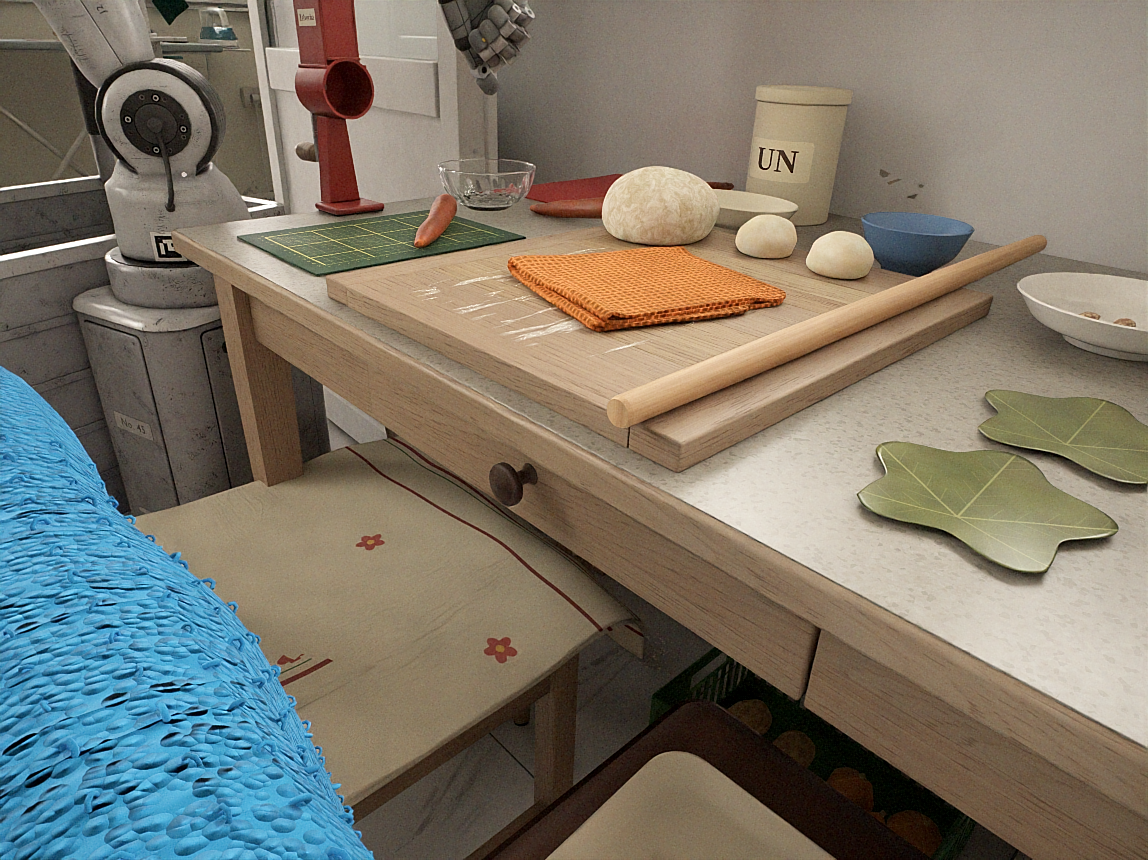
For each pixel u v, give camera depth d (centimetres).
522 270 60.8
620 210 73.1
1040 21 79.0
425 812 103.4
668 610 44.6
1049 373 51.9
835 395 47.5
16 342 96.7
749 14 102.2
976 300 60.4
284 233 79.6
